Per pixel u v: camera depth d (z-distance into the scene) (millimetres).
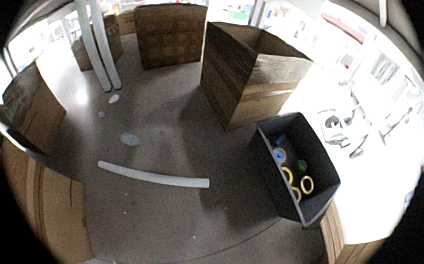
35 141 208
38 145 229
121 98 744
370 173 526
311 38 3432
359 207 328
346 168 594
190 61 1128
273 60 381
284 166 600
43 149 266
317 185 486
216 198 470
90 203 301
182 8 714
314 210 304
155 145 588
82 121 560
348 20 1905
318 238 284
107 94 744
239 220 408
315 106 1041
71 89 702
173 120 705
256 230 374
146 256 229
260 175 562
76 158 408
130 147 551
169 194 450
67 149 412
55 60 910
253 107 600
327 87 1469
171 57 1006
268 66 398
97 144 506
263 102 601
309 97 1125
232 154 623
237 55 439
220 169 563
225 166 576
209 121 739
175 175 512
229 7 5452
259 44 831
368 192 389
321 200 340
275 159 422
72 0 478
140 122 657
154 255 243
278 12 4631
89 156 448
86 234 172
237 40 414
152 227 334
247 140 690
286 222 391
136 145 565
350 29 1129
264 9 673
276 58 379
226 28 673
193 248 302
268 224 392
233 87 519
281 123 637
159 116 706
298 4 326
